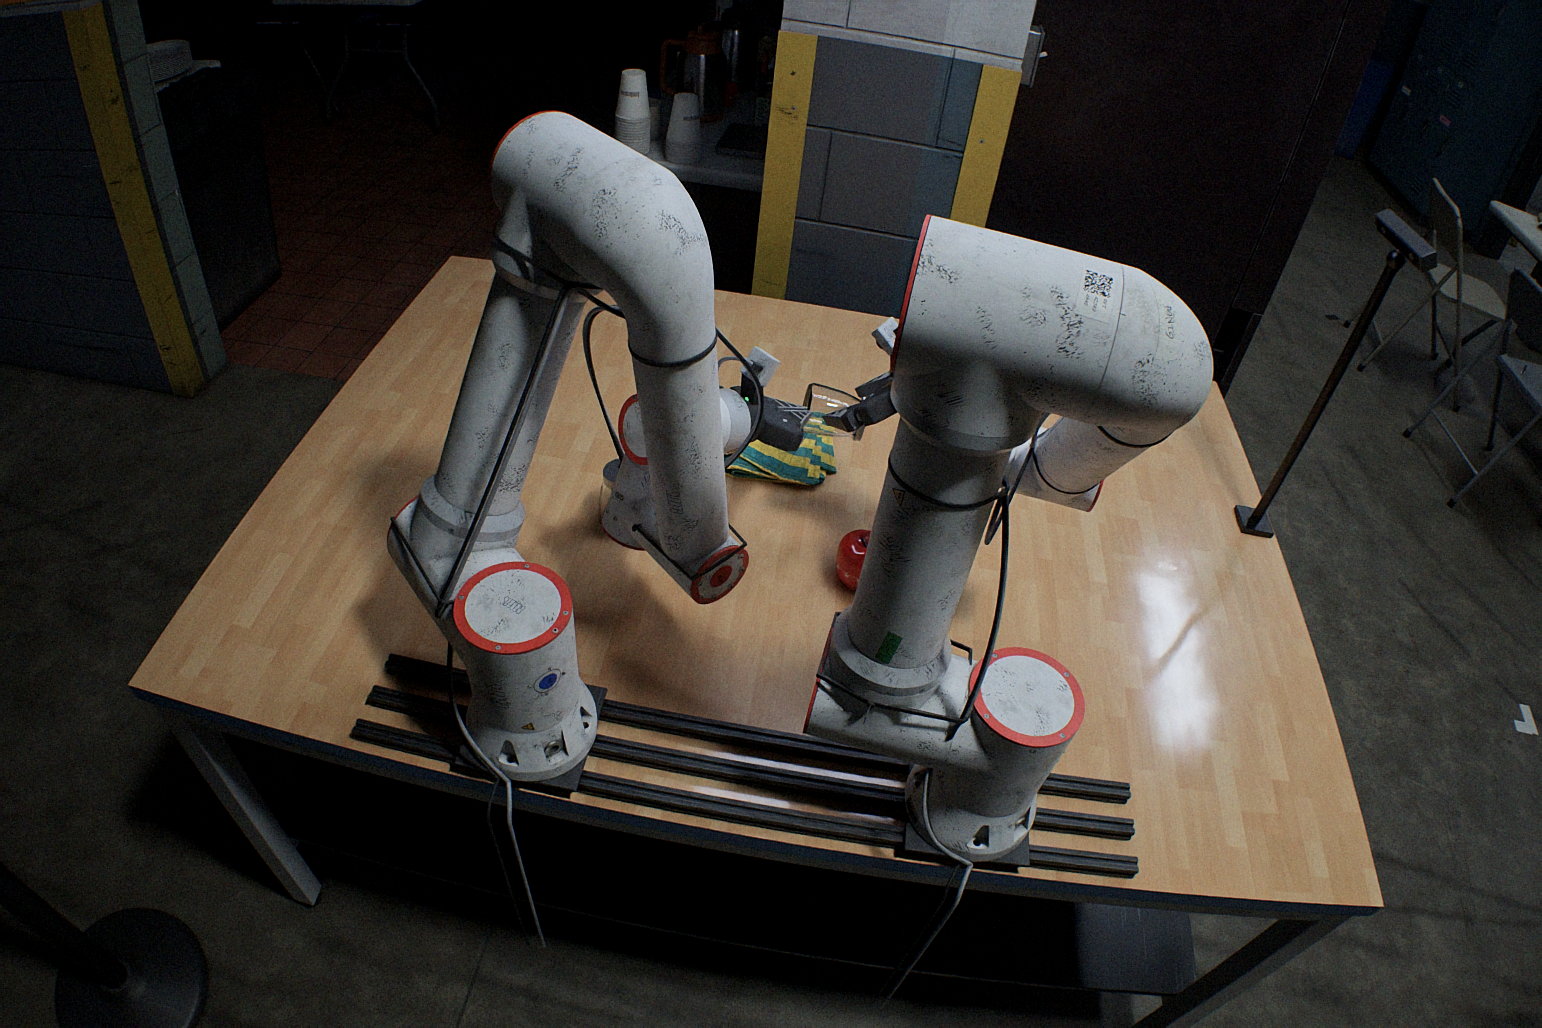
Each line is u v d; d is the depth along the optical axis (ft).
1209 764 3.522
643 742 3.431
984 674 2.613
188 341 8.053
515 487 3.018
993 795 2.854
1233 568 4.396
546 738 3.093
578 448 4.626
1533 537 8.620
